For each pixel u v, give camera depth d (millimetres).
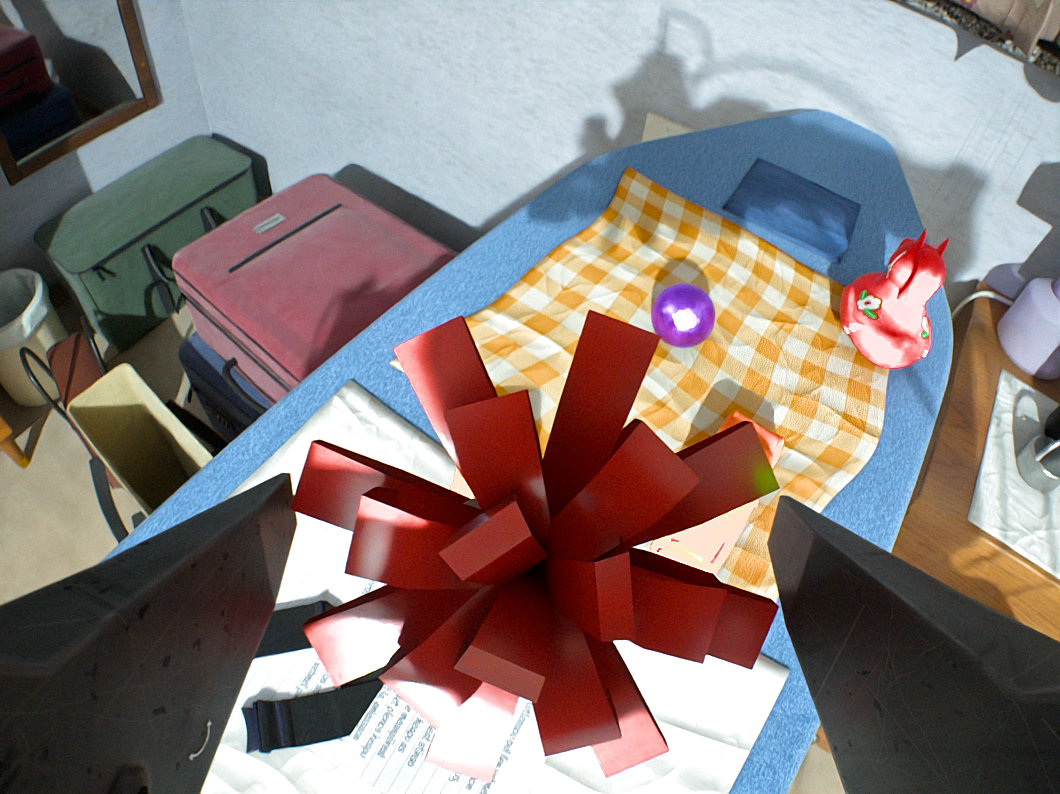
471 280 470
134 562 71
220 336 1062
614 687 105
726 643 105
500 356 429
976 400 651
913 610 72
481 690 105
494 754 105
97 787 56
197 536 79
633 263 497
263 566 93
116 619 60
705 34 805
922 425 434
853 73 729
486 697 105
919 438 427
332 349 929
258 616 92
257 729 274
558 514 97
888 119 741
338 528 345
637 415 412
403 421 391
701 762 291
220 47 1402
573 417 104
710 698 311
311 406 392
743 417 386
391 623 104
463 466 91
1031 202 692
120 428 1059
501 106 1081
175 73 1476
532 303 460
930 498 568
